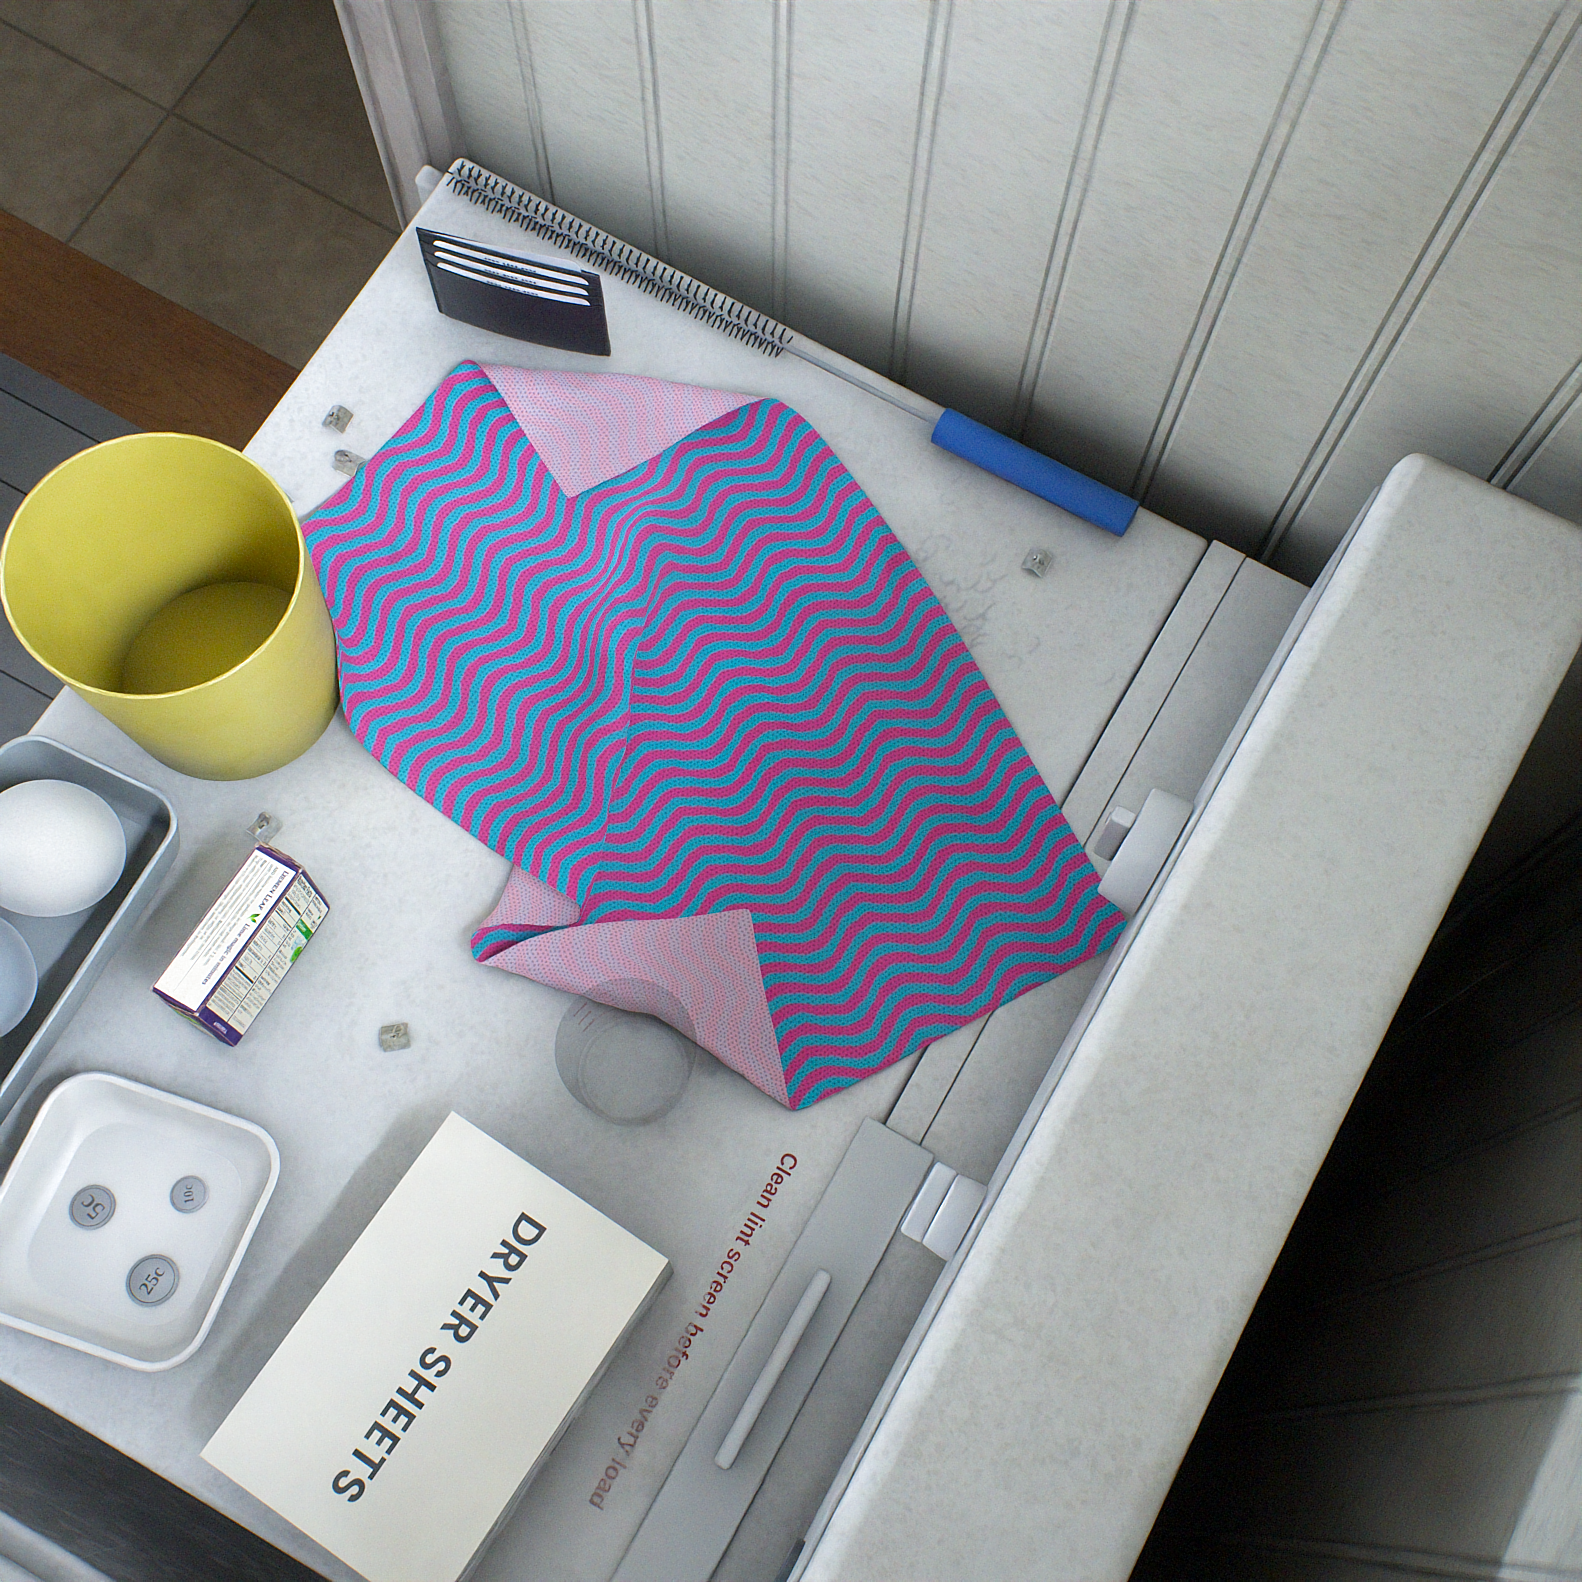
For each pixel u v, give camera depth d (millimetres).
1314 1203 1594
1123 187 985
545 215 1218
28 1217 1024
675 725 1117
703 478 1163
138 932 1076
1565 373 942
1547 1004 1229
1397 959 905
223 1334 1014
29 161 2282
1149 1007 895
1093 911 1088
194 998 992
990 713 1122
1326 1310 1364
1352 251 942
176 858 1089
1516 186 860
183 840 1093
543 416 1168
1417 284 940
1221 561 1156
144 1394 1005
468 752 1109
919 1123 1052
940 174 1051
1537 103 818
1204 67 891
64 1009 1033
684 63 1086
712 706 1121
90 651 1074
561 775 1097
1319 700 942
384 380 1182
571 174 1245
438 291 1170
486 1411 948
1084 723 1124
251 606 1131
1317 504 1134
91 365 2206
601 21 1094
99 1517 1102
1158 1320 854
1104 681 1132
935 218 1086
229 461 1010
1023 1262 860
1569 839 1324
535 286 1130
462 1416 947
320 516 1147
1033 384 1176
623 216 1255
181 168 2284
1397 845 921
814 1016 1067
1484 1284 1053
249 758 1071
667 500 1149
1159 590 1150
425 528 1151
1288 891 913
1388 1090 1547
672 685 1124
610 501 1159
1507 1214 1079
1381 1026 898
